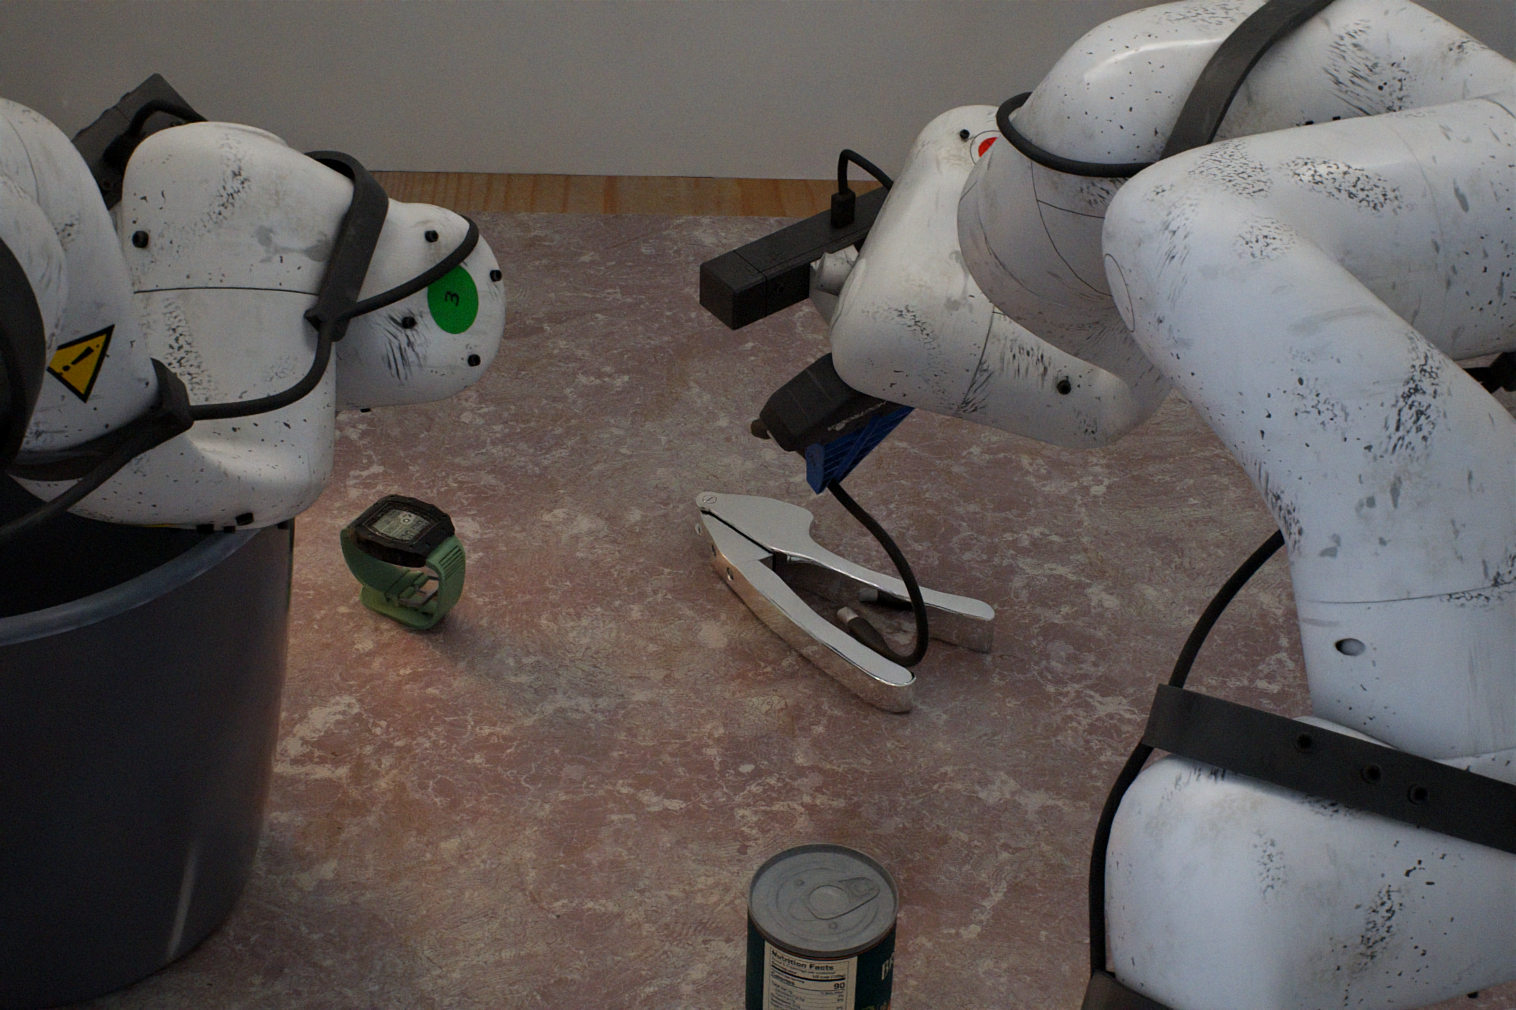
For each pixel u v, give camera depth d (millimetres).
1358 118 901
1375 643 834
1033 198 1014
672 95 1888
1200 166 869
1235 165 868
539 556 1579
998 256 1067
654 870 1379
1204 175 863
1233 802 815
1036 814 1418
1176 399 1721
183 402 880
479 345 1037
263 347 957
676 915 1355
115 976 1283
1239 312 832
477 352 1037
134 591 1110
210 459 910
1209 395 852
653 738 1458
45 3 1844
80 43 1862
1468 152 882
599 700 1481
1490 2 1849
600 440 1671
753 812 1414
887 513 1620
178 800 1223
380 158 1916
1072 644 1528
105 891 1231
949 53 1870
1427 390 820
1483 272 878
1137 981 843
